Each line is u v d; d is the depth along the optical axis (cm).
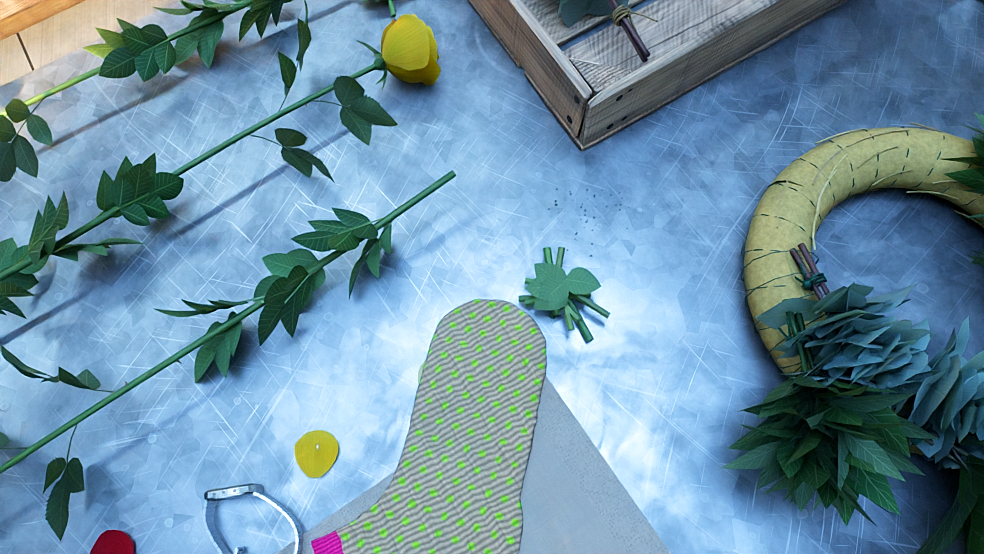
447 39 65.1
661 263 56.4
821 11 63.3
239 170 61.2
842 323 44.6
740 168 59.1
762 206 54.1
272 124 62.7
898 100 60.7
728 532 49.2
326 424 53.1
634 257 56.7
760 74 62.2
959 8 63.8
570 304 55.0
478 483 50.4
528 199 59.0
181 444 53.0
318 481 51.6
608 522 49.6
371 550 49.3
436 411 52.3
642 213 58.0
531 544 49.3
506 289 56.2
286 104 63.4
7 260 56.3
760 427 45.7
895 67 61.9
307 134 62.2
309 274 53.5
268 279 54.9
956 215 56.7
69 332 56.6
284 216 59.4
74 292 57.8
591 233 57.6
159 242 59.1
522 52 60.4
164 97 64.2
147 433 53.5
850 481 43.4
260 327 51.0
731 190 58.4
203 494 51.7
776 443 43.9
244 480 51.9
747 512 49.6
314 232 52.9
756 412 45.3
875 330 44.4
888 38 63.0
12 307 54.1
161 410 54.0
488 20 63.9
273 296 51.3
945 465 45.8
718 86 62.0
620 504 50.0
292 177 60.7
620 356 53.9
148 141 62.6
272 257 54.9
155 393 54.5
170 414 53.9
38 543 51.0
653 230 57.5
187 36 64.2
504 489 50.2
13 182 61.8
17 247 57.2
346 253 58.0
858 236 56.5
